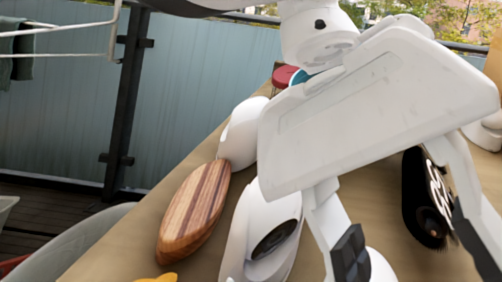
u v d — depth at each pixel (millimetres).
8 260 430
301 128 115
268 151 122
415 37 99
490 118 336
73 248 411
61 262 398
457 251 189
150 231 173
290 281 155
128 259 155
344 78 118
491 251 54
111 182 576
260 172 115
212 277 151
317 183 93
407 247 186
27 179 599
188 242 159
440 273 171
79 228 416
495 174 285
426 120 75
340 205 99
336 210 96
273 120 135
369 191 235
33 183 600
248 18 524
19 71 428
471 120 68
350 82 113
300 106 129
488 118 338
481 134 339
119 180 592
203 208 178
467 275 173
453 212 66
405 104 84
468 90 72
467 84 73
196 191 191
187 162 240
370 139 85
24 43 421
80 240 418
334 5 189
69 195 592
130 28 538
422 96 81
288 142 116
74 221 535
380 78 101
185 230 161
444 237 175
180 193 187
